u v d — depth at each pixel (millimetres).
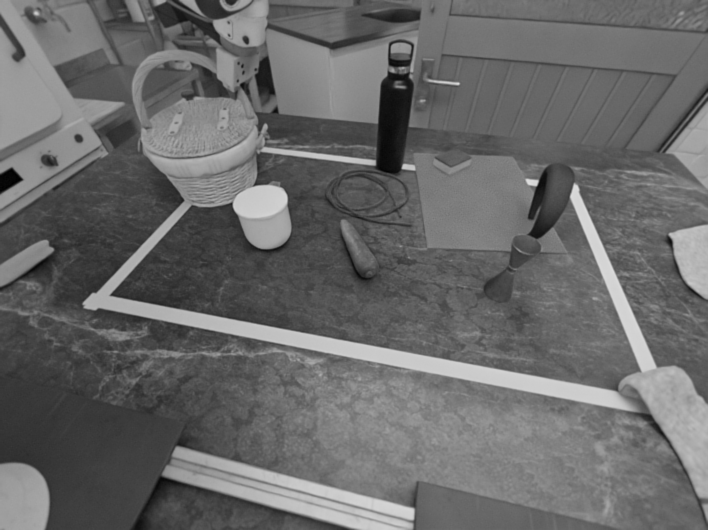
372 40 1531
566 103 1012
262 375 430
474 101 1074
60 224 638
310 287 533
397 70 604
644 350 458
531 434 383
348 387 420
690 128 1010
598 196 717
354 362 444
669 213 677
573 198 710
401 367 439
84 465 327
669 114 956
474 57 984
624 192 729
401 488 345
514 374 433
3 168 838
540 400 410
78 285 532
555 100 1014
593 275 556
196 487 344
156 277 546
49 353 449
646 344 465
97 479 318
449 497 311
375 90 1732
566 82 970
